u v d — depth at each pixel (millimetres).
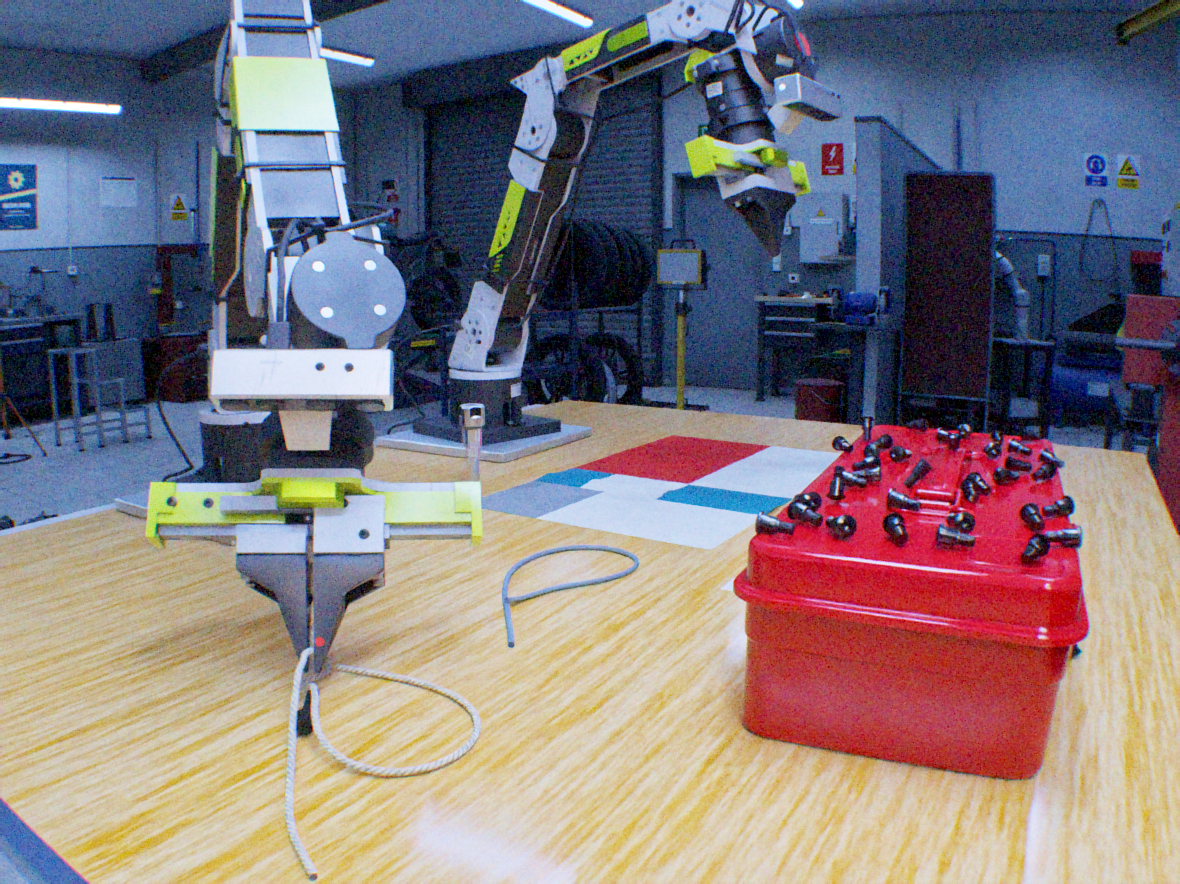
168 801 329
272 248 452
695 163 730
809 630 369
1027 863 280
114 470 4763
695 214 8056
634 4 6723
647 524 751
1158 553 625
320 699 431
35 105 6007
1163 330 1517
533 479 924
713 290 8097
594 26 7399
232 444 763
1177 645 452
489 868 300
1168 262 2492
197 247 8372
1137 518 729
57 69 6684
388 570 635
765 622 379
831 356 6126
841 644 363
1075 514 752
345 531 449
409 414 6731
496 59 8402
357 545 447
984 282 4869
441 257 9521
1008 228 6404
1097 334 1561
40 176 6756
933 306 5069
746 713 397
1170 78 5412
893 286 5145
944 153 6571
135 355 7390
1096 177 5920
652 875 295
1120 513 749
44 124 6690
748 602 377
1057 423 6014
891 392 5330
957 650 338
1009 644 327
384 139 9778
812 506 427
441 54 8297
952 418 6458
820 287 7375
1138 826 289
